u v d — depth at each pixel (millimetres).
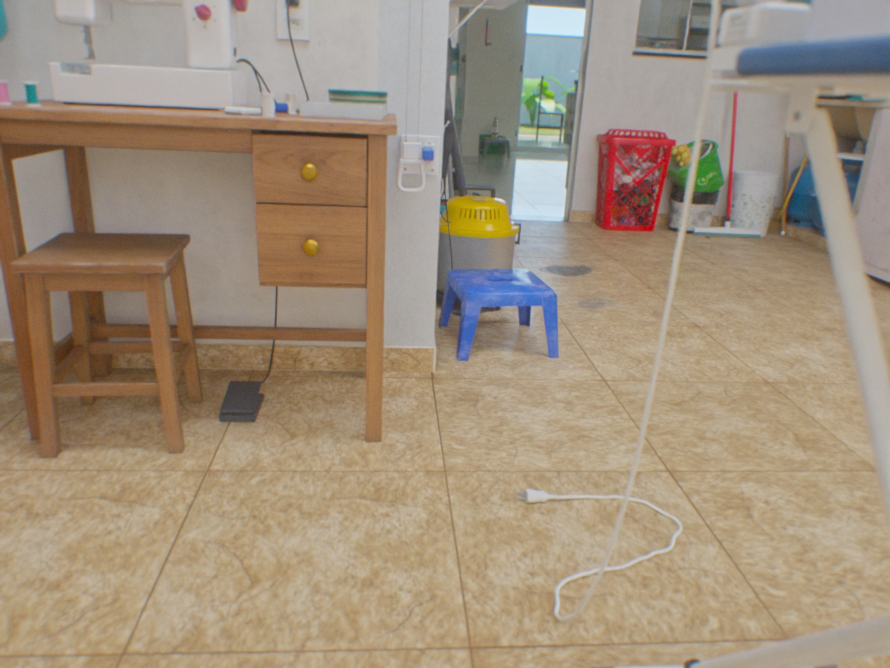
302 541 1324
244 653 1061
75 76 1477
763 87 712
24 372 1565
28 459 1546
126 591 1172
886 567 1335
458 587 1225
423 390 1999
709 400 2033
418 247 1997
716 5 751
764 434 1844
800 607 1218
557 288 3089
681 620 1174
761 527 1441
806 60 540
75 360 1682
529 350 2346
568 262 3564
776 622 1182
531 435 1774
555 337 2271
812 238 4306
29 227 1890
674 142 4246
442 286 2714
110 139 1417
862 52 475
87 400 1798
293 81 1817
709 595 1236
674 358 2343
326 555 1289
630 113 4451
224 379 2002
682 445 1763
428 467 1602
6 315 1968
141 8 1730
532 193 5813
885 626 627
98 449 1602
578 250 3842
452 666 1057
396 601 1184
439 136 1895
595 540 1373
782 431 1865
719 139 4554
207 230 1932
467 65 7406
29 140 1405
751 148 4592
